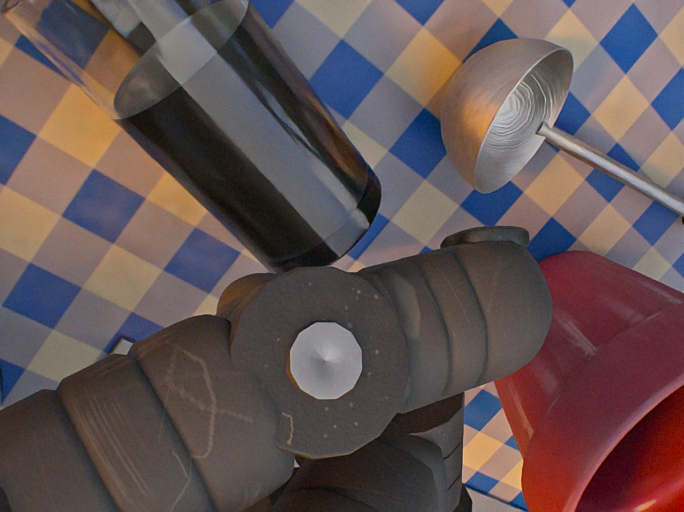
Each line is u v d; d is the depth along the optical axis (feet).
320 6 0.919
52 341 1.039
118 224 0.981
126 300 1.044
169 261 1.035
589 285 1.127
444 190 1.122
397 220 1.123
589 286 1.124
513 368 0.248
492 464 1.508
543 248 1.248
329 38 0.944
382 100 1.013
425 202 1.122
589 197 1.223
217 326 0.202
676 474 1.212
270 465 0.200
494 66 0.888
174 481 0.184
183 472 0.185
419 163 1.083
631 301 1.051
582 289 1.124
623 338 0.956
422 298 0.226
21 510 0.169
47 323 1.021
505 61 0.883
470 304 0.231
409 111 1.034
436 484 0.260
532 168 1.154
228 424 0.191
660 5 1.074
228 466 0.191
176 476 0.184
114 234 0.987
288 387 0.201
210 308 1.097
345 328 0.210
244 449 0.193
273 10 0.903
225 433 0.190
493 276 0.238
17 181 0.907
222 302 0.387
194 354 0.195
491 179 1.043
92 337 1.057
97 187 0.946
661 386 0.879
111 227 0.980
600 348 0.999
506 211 1.181
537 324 0.243
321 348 0.206
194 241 1.032
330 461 0.250
